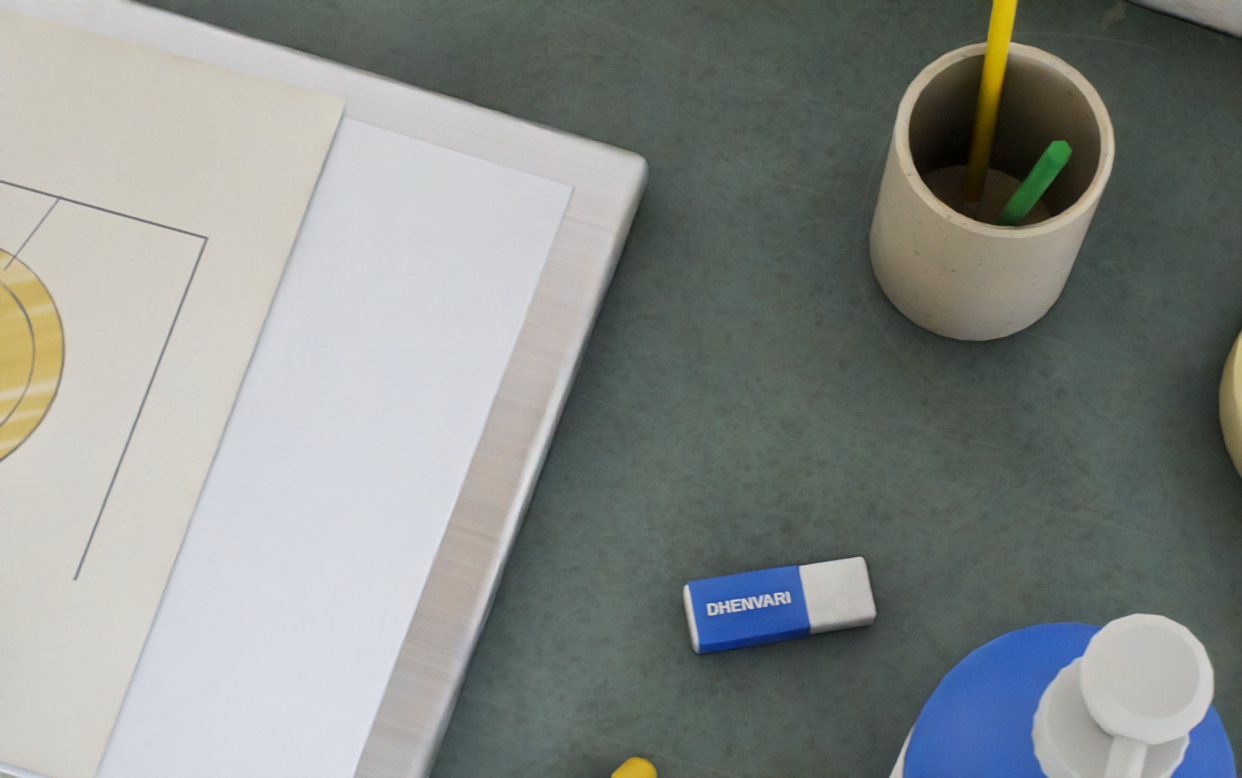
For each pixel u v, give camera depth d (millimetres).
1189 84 1010
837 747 914
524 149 972
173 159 966
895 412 959
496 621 929
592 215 963
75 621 903
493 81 1005
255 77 979
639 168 971
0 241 954
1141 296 977
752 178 992
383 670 899
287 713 893
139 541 913
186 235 956
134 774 885
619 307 973
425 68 1007
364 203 962
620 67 1008
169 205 960
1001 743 745
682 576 936
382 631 904
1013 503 947
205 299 946
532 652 925
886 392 962
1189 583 938
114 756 887
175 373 936
